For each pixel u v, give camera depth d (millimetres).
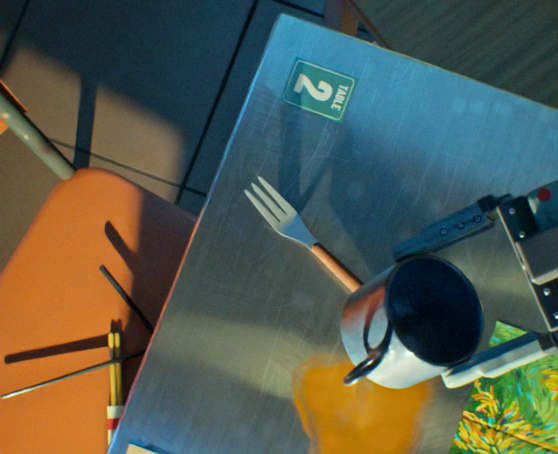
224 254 1388
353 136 1406
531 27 1611
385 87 1414
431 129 1408
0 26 2203
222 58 2195
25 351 1676
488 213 1096
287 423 1363
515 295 1382
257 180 1400
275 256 1388
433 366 1089
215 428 1362
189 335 1376
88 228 1699
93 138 2175
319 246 1373
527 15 1613
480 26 1611
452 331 1151
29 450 1658
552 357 1372
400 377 1116
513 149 1404
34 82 2189
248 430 1362
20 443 1660
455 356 1126
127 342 1678
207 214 1394
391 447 1359
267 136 1406
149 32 2201
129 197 1703
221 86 2188
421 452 1359
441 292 1152
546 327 1377
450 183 1399
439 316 1164
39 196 2161
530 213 1079
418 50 1607
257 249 1389
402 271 1139
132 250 1695
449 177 1400
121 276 1690
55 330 1680
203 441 1360
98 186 1705
